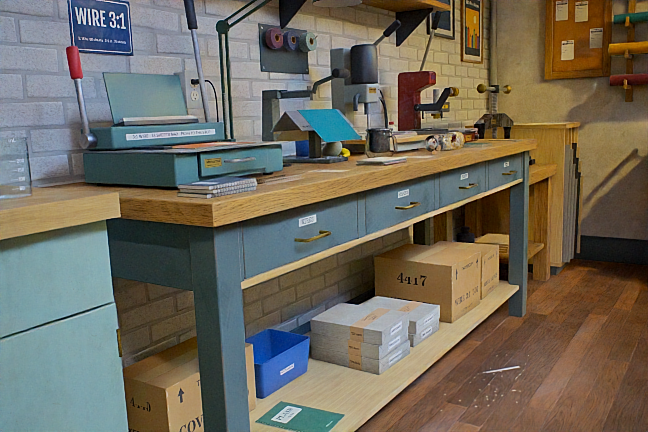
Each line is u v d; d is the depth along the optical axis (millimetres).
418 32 3294
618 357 2484
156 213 1209
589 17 3837
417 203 1862
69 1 1576
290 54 2364
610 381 2271
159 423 1551
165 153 1332
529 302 3229
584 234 4068
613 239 3964
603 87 3867
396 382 1968
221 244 1190
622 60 3784
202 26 1978
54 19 1552
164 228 1277
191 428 1600
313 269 2593
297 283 2507
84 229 983
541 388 2240
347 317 2153
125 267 1367
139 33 1774
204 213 1136
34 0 1502
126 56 1743
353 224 1621
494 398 2178
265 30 2232
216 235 1177
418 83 2852
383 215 1757
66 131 1597
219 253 1187
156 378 1579
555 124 3567
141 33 1780
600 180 3962
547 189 3521
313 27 2491
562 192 3608
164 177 1340
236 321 1240
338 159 1933
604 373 2341
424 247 2793
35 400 928
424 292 2539
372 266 3026
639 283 3490
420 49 3332
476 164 2365
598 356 2503
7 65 1457
